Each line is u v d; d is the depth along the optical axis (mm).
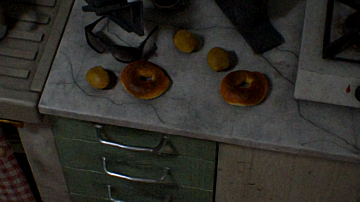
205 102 1667
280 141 1610
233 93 1643
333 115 1646
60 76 1708
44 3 1837
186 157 1799
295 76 1705
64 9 1818
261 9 1746
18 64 1742
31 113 1693
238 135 1619
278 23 1791
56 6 1840
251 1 1677
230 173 1821
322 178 1758
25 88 1704
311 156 1687
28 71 1723
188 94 1679
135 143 1788
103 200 2081
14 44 1775
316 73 1615
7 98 1676
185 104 1664
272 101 1667
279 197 1875
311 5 1719
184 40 1712
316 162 1704
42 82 1699
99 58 1736
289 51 1744
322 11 1709
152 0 1800
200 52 1744
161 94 1679
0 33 1761
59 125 1785
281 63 1725
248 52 1743
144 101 1669
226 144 1713
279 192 1853
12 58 1752
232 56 1737
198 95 1677
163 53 1743
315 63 1628
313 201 1859
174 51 1746
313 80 1623
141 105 1663
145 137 1756
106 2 1592
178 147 1765
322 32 1675
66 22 1801
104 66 1723
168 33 1776
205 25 1789
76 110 1656
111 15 1565
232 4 1693
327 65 1625
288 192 1845
